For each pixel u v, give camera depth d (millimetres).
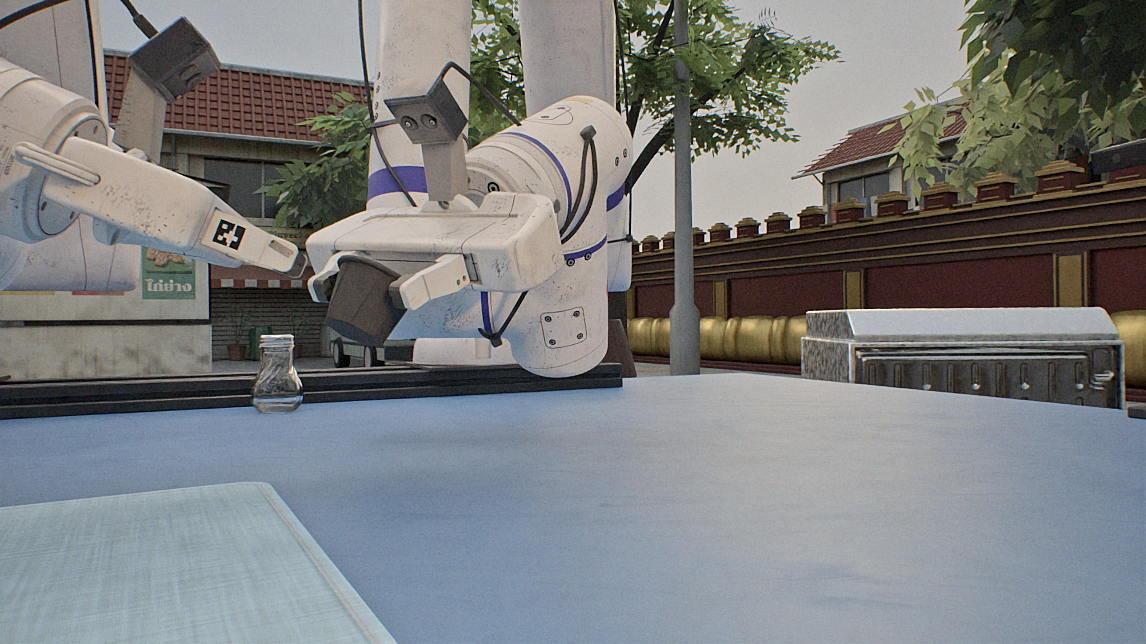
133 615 296
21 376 5621
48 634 278
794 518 437
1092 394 2110
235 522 432
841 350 2223
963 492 497
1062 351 2130
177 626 284
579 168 633
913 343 2134
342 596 314
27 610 302
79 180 372
